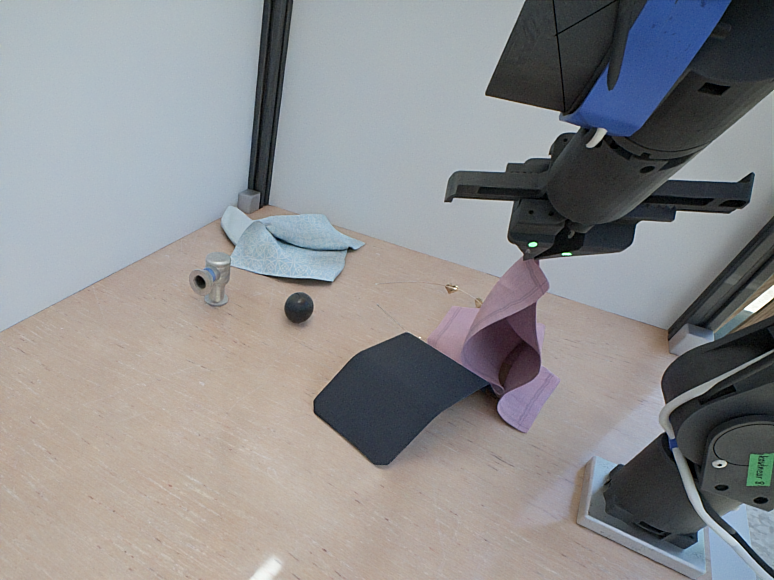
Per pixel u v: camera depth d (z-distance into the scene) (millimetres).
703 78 184
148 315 522
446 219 627
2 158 405
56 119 430
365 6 547
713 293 491
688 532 320
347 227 716
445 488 369
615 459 401
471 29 504
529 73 211
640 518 329
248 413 419
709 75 183
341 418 405
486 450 401
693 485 293
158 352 475
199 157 618
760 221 461
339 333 516
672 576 324
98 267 559
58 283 520
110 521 333
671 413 289
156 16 466
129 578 304
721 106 192
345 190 685
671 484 306
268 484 363
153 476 363
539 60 206
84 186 489
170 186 598
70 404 415
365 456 389
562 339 529
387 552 326
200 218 682
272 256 590
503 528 345
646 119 199
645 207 283
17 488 349
